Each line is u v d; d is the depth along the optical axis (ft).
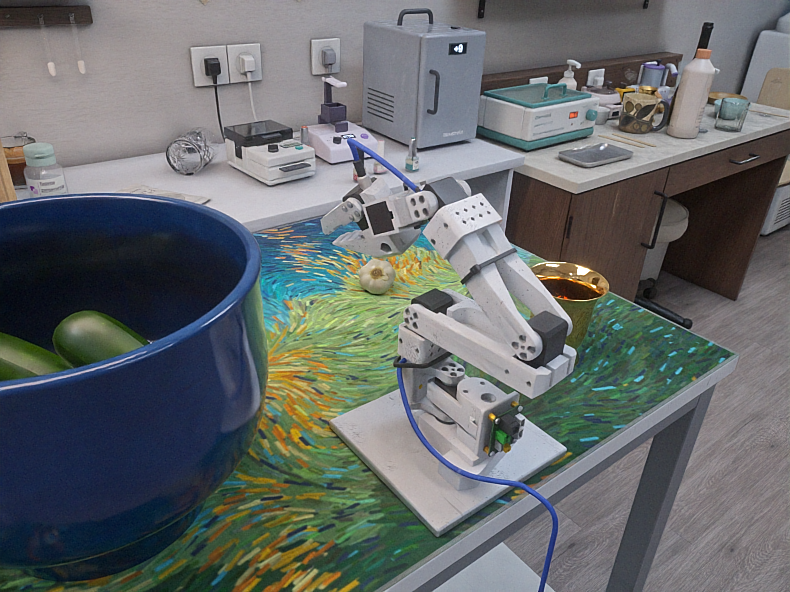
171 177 4.364
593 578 4.775
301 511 1.753
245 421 1.461
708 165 6.303
